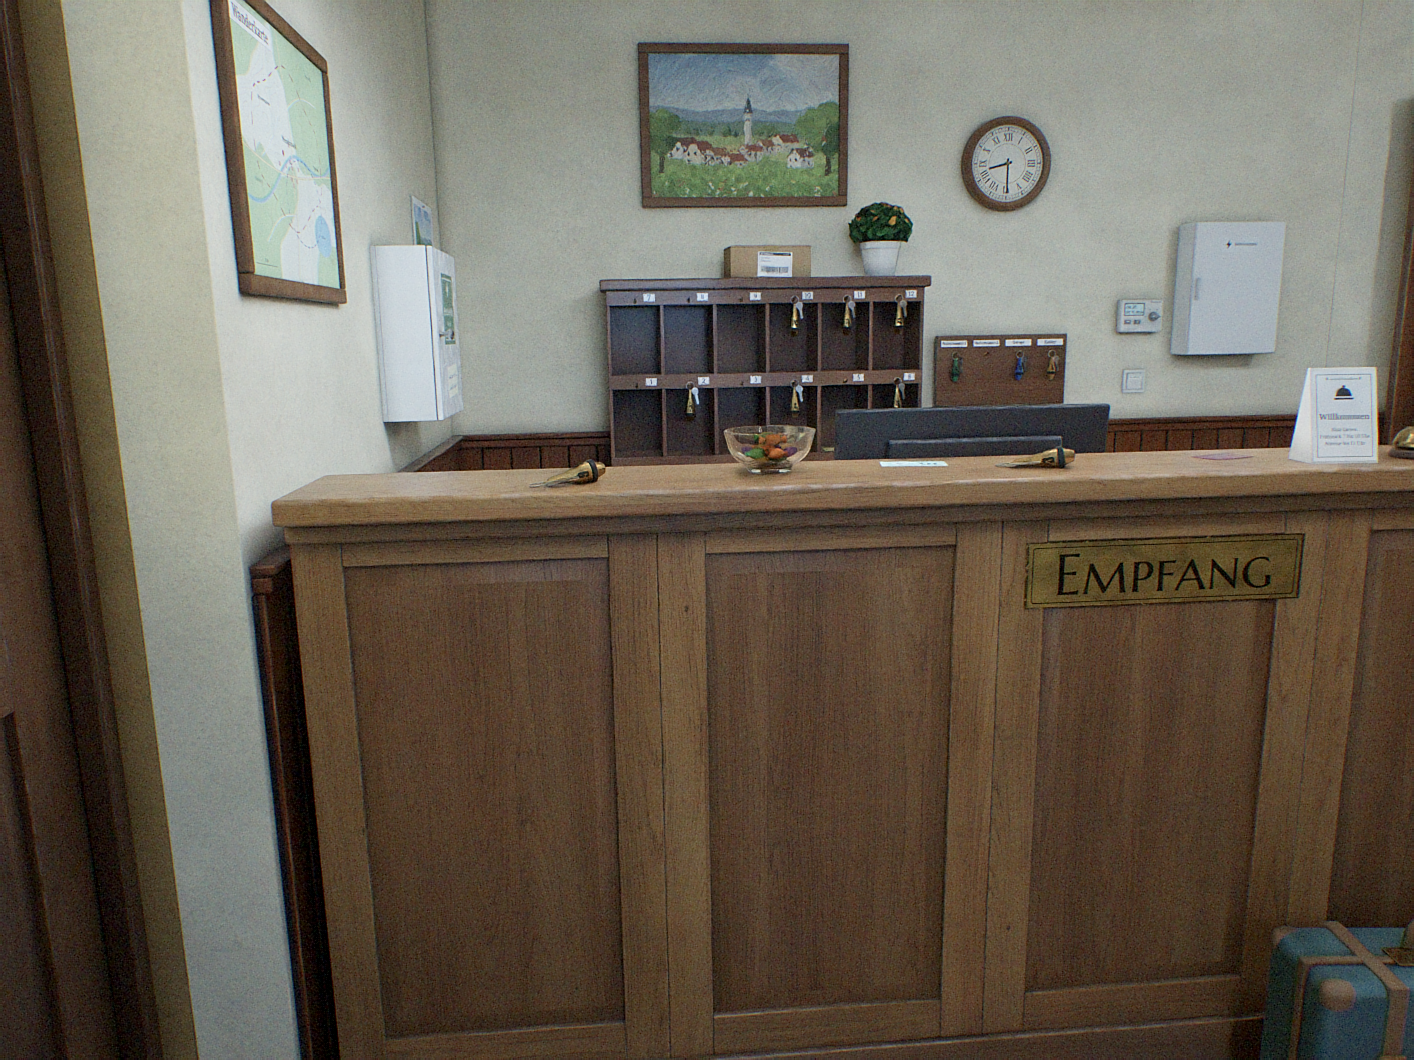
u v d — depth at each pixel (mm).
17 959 1295
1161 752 1714
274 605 1537
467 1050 1704
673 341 3365
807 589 1603
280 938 1576
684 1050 1740
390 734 1588
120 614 1458
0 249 1305
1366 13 3413
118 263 1367
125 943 1505
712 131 3289
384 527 1500
